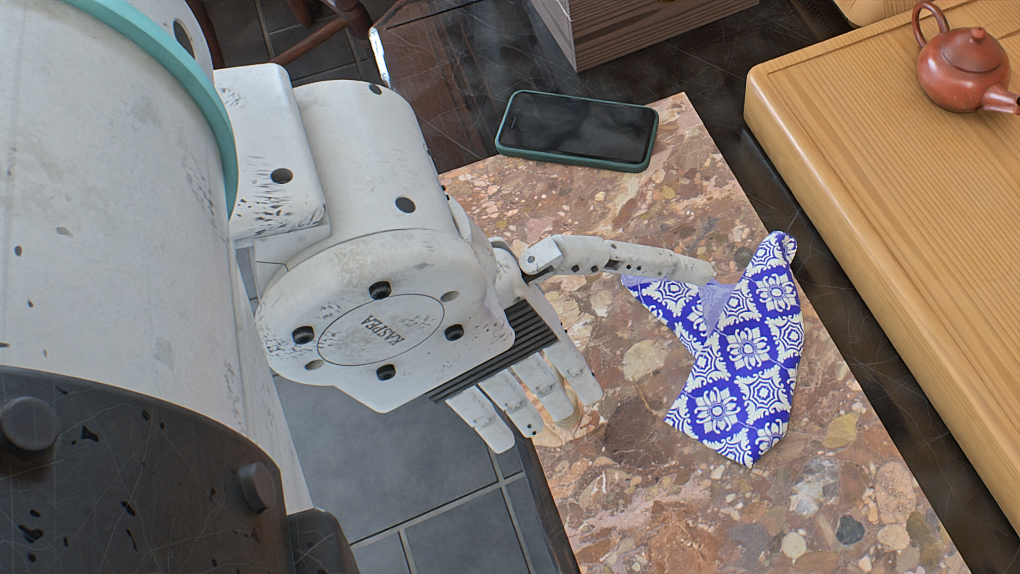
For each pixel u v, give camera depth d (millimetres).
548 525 659
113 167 124
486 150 851
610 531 653
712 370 715
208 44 1446
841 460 688
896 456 691
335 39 1927
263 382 151
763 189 834
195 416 109
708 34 948
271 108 343
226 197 174
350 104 377
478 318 384
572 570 641
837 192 754
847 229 743
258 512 113
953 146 789
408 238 341
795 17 967
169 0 160
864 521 662
